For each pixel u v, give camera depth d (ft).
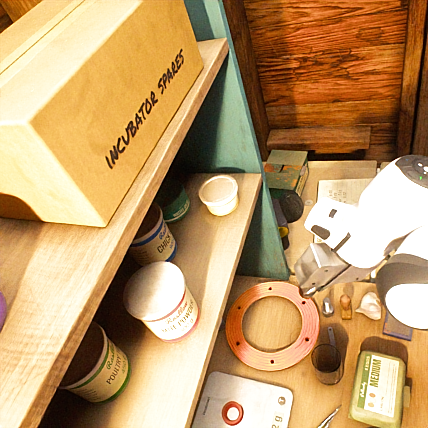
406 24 3.662
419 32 3.433
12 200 1.311
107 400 1.862
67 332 1.040
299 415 2.922
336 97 4.479
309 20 3.891
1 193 1.295
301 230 4.040
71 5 1.514
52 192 1.186
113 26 1.239
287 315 3.467
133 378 1.933
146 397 1.854
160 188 2.582
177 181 2.579
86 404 1.908
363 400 2.669
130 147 1.349
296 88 4.526
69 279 1.163
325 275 2.093
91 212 1.211
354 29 3.840
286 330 3.379
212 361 3.370
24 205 1.313
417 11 3.310
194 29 1.987
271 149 4.953
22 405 0.934
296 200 3.892
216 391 3.136
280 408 2.932
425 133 4.191
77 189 1.139
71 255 1.228
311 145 4.732
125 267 2.425
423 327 1.466
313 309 3.367
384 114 4.483
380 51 3.941
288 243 3.923
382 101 4.365
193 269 2.278
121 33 1.263
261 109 4.663
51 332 1.053
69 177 1.105
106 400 1.859
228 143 2.535
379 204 1.641
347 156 5.094
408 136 4.275
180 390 1.833
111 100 1.242
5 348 1.058
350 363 3.068
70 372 1.678
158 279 1.883
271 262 3.527
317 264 1.992
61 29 1.350
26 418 0.922
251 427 2.899
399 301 1.458
